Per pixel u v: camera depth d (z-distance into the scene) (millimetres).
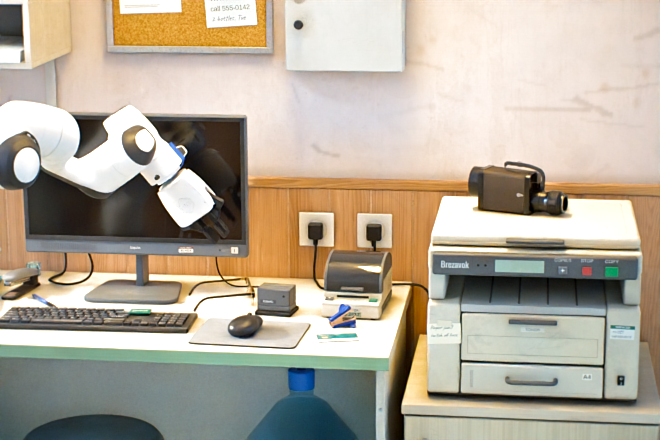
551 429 3417
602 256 3350
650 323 3874
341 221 3918
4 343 3452
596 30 3743
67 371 3966
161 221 3776
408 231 3902
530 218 3548
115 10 3869
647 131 3780
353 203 3904
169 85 3906
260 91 3880
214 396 3930
